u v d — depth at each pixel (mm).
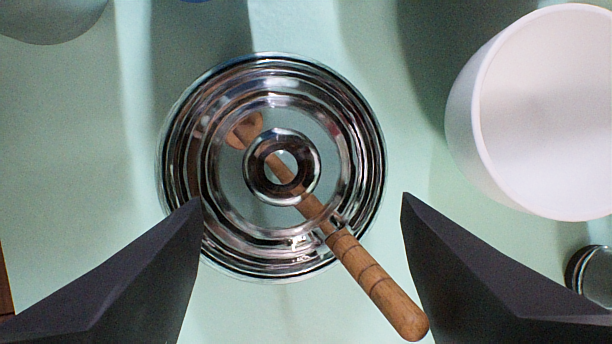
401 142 256
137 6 241
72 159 238
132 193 241
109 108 239
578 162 238
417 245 112
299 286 252
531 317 71
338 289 254
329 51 251
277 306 251
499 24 261
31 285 237
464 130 198
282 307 251
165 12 243
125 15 240
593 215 195
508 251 264
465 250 93
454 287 94
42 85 236
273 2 248
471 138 192
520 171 251
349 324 255
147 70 242
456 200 260
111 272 87
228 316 248
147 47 242
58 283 239
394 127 256
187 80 244
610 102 227
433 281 104
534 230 265
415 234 112
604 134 230
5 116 234
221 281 247
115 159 241
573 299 76
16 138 234
